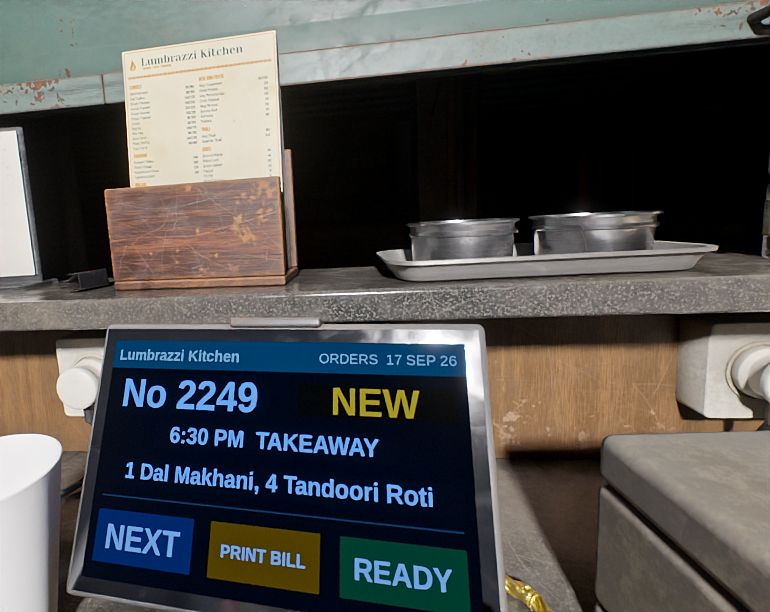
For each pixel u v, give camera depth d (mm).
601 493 243
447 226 337
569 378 422
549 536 333
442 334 246
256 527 240
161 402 274
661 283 290
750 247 2543
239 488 249
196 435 263
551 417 430
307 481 241
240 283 367
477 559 213
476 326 244
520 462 432
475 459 225
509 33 508
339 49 534
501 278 330
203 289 364
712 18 480
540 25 503
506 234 337
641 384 414
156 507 257
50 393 499
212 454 258
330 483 238
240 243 362
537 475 410
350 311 320
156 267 379
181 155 395
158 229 373
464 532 217
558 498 376
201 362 276
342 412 247
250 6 560
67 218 4132
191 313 336
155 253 377
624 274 316
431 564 216
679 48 497
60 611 293
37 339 491
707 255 391
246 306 329
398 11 543
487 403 232
